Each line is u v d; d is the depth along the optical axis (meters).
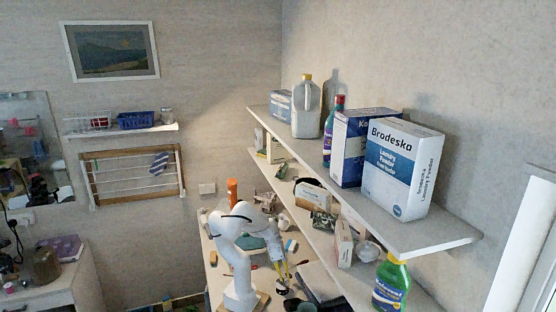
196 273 2.433
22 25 1.549
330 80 1.411
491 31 0.680
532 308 0.782
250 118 2.101
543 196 0.665
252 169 2.249
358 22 1.153
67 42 1.617
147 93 1.843
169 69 1.833
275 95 1.702
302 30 1.647
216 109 2.007
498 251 0.710
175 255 2.313
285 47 1.921
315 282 1.466
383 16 1.016
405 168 0.756
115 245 2.135
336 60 1.339
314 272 1.525
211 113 2.006
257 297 1.455
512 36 0.640
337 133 0.950
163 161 1.949
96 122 1.708
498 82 0.678
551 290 0.747
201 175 2.143
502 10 0.653
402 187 0.774
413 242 0.720
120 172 1.964
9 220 1.824
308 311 1.344
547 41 0.581
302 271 1.520
